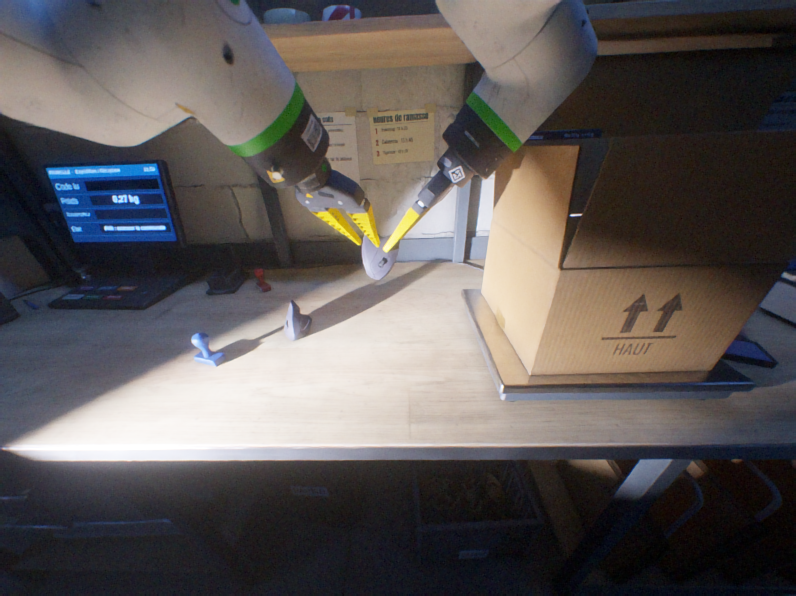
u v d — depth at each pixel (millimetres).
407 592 910
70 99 228
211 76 222
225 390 532
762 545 774
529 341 449
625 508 603
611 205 308
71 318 799
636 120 651
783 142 271
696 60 602
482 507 1021
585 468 996
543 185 374
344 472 849
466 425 447
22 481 546
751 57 597
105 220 901
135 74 217
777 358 551
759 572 785
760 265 353
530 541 908
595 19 516
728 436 414
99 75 218
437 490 1007
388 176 956
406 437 432
